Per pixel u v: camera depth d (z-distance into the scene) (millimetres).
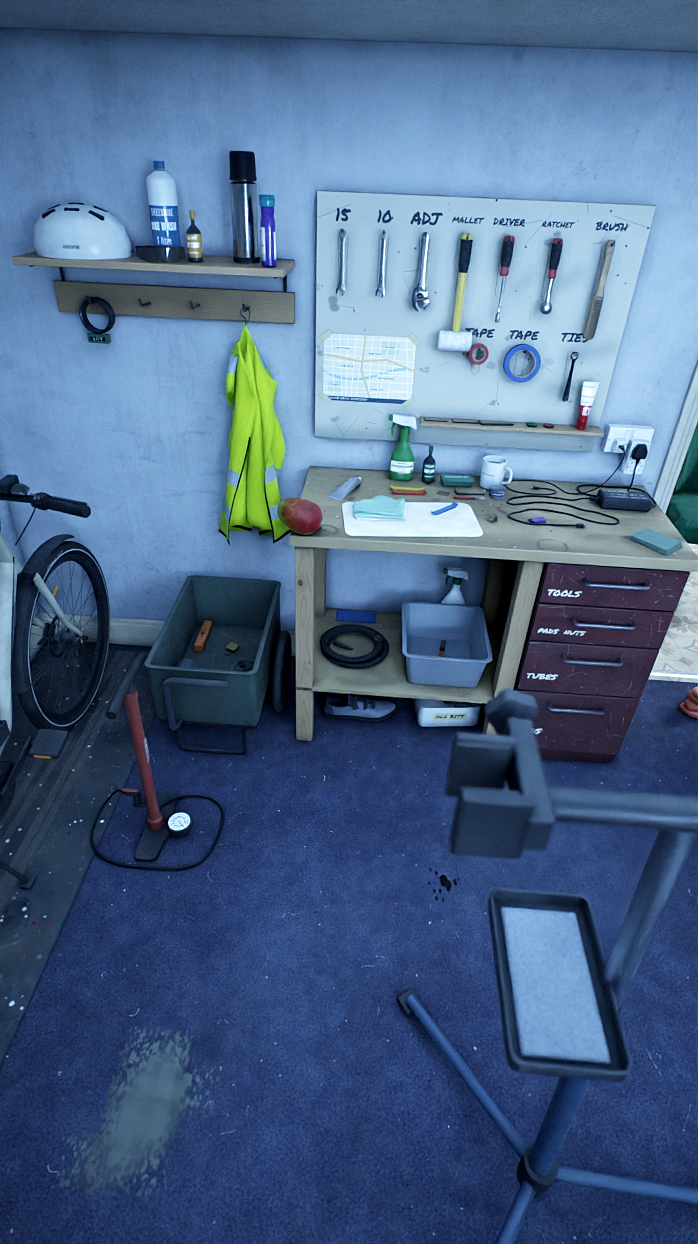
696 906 1954
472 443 2257
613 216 1855
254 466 2259
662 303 2000
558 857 2077
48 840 2059
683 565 1896
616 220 1860
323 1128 1473
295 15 1436
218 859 2029
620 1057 829
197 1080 1541
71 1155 1418
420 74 1732
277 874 1993
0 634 1912
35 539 2638
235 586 2576
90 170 1906
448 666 2261
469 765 729
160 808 2134
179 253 1842
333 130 1813
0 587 1909
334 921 1876
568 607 2019
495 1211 1366
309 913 1893
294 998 1700
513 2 1247
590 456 2287
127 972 1739
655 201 1855
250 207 1802
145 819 2142
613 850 2106
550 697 2230
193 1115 1485
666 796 694
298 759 2379
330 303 2035
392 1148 1448
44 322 2157
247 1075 1553
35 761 2323
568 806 685
